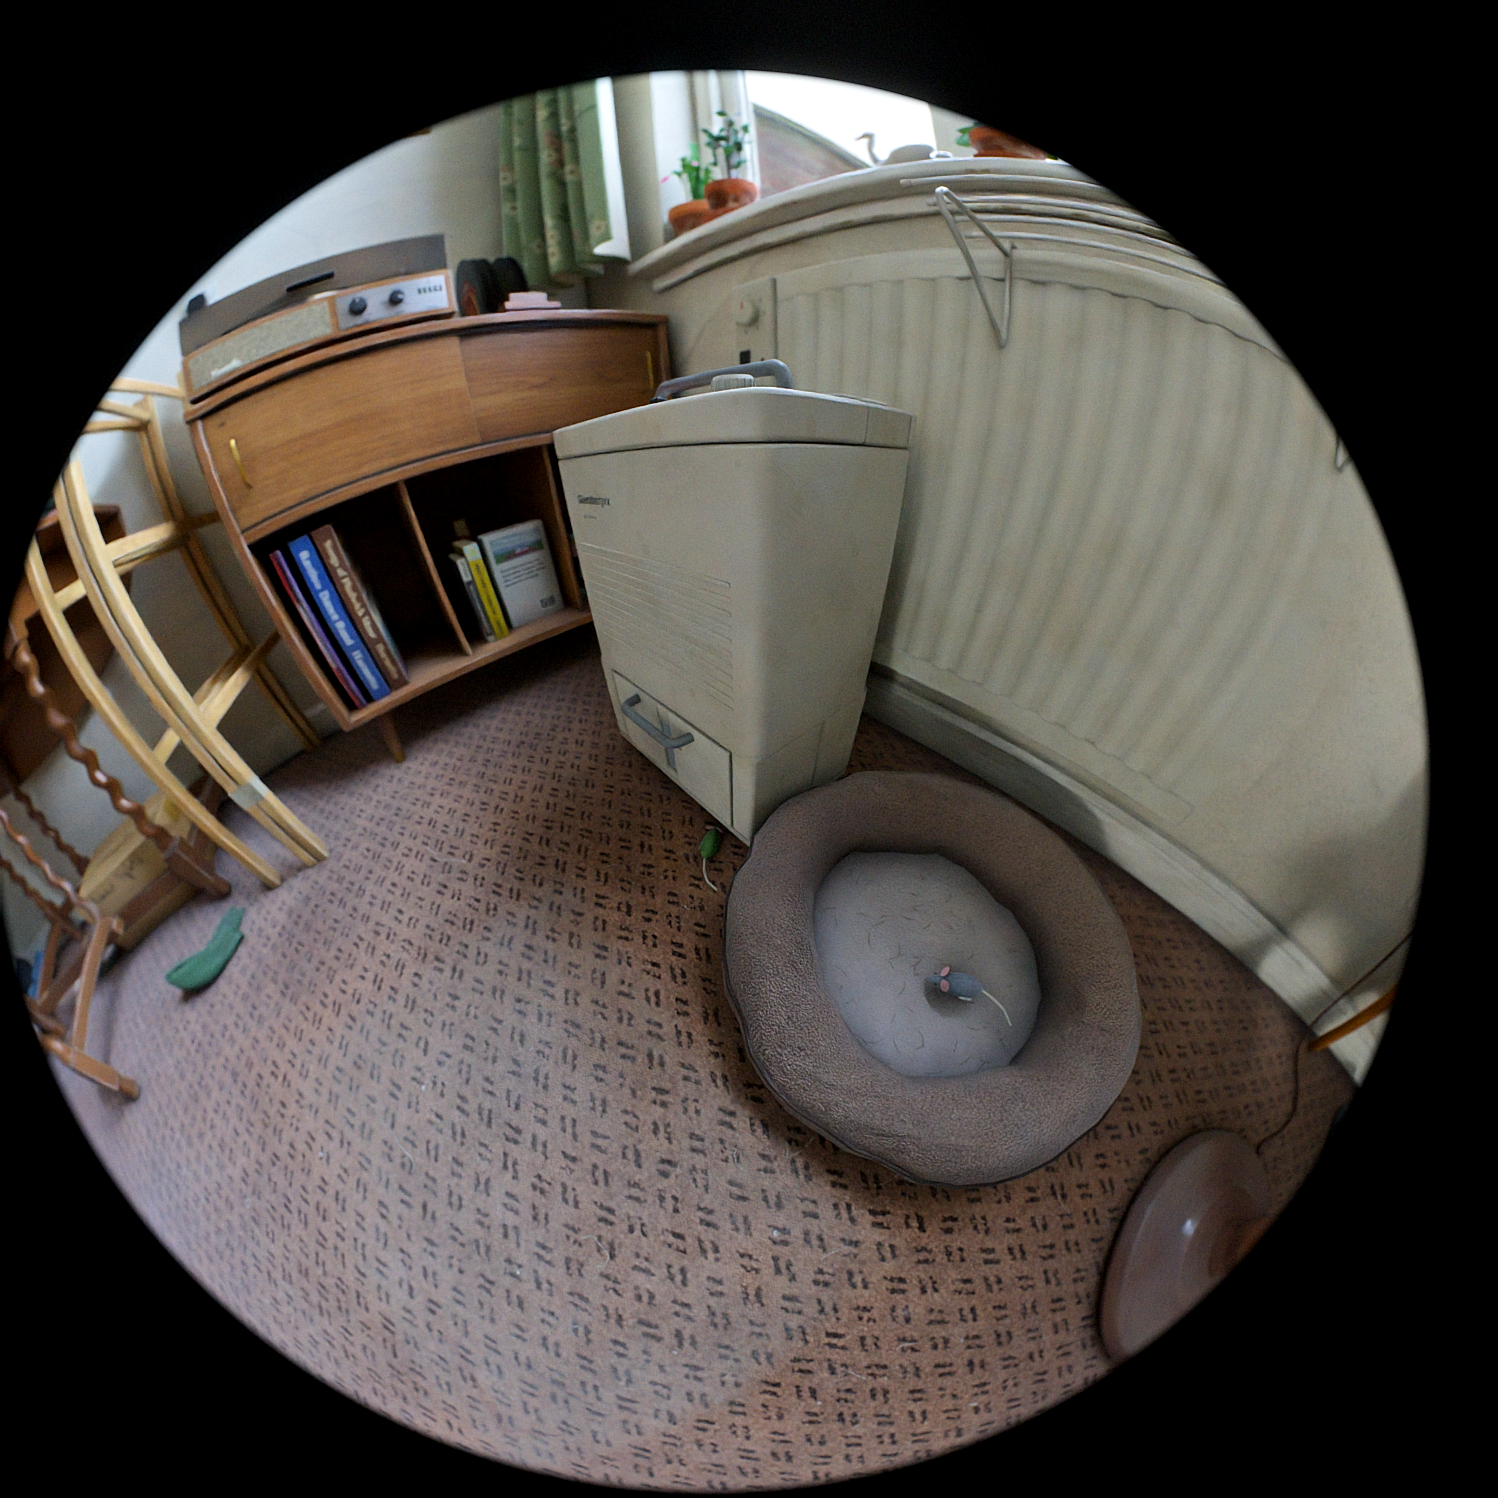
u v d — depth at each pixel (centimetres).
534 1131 30.6
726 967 35.0
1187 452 16.5
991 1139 20.1
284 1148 23.9
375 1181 24.4
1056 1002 29.2
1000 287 18.6
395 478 44.1
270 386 23.8
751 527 24.0
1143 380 15.5
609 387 55.9
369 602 57.1
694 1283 21.0
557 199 30.2
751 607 28.2
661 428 24.1
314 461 34.9
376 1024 36.8
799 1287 20.2
